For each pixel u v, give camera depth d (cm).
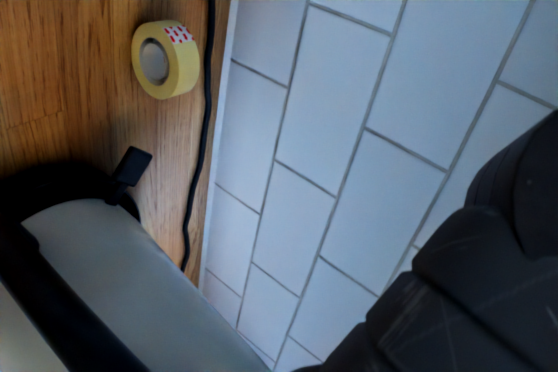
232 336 26.1
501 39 23.9
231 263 52.5
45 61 25.3
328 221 39.2
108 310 23.4
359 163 34.4
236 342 25.7
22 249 18.4
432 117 28.8
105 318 23.1
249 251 49.0
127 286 24.9
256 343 56.7
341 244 39.3
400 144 31.3
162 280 26.7
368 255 37.7
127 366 15.7
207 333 24.6
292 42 33.7
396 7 27.2
